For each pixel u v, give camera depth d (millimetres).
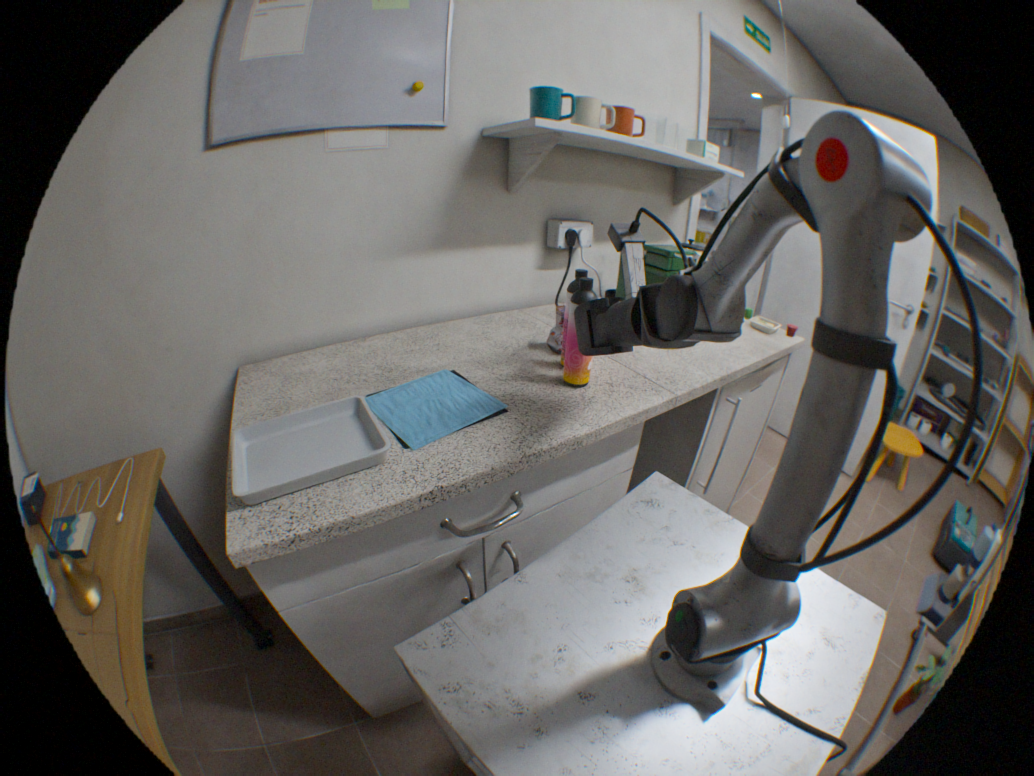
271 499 462
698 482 1126
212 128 528
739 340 1064
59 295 424
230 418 838
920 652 740
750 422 1200
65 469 542
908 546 1282
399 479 522
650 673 328
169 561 844
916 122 1383
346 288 883
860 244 145
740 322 339
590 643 363
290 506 456
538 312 1166
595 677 328
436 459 564
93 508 456
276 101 582
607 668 337
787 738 228
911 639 830
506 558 730
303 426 605
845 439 187
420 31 653
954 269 94
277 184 683
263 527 418
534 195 1041
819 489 203
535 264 1151
